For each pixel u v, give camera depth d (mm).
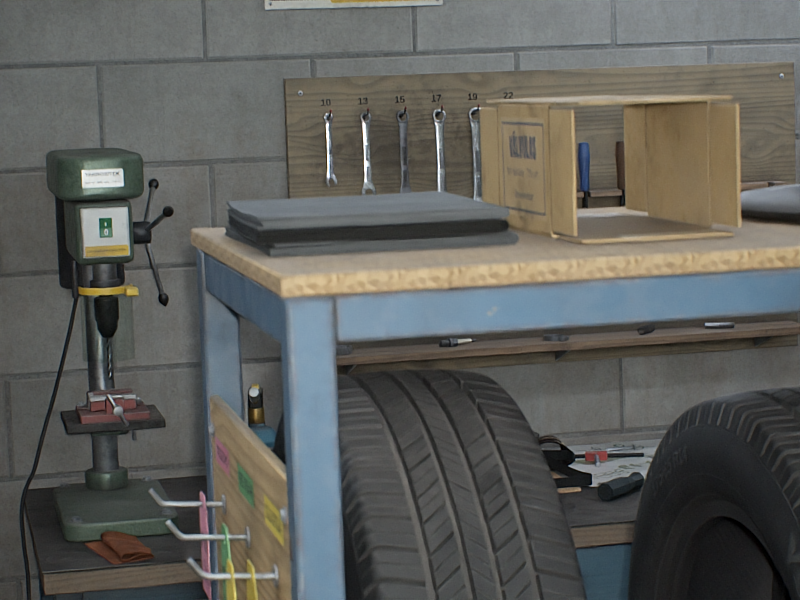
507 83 3998
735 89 4111
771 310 1501
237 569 1762
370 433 1573
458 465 1542
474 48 4000
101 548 3350
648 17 4076
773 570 2073
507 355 4057
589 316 1468
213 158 3900
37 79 3807
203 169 3898
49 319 3859
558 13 4031
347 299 1424
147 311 3901
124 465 3922
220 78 3888
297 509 1433
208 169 3903
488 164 1811
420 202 1653
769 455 1681
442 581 1468
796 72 4163
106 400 3419
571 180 1578
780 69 4130
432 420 1589
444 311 1442
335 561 1442
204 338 1877
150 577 3246
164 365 3923
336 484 1437
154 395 3922
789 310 1504
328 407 1429
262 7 3892
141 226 3521
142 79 3853
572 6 4036
